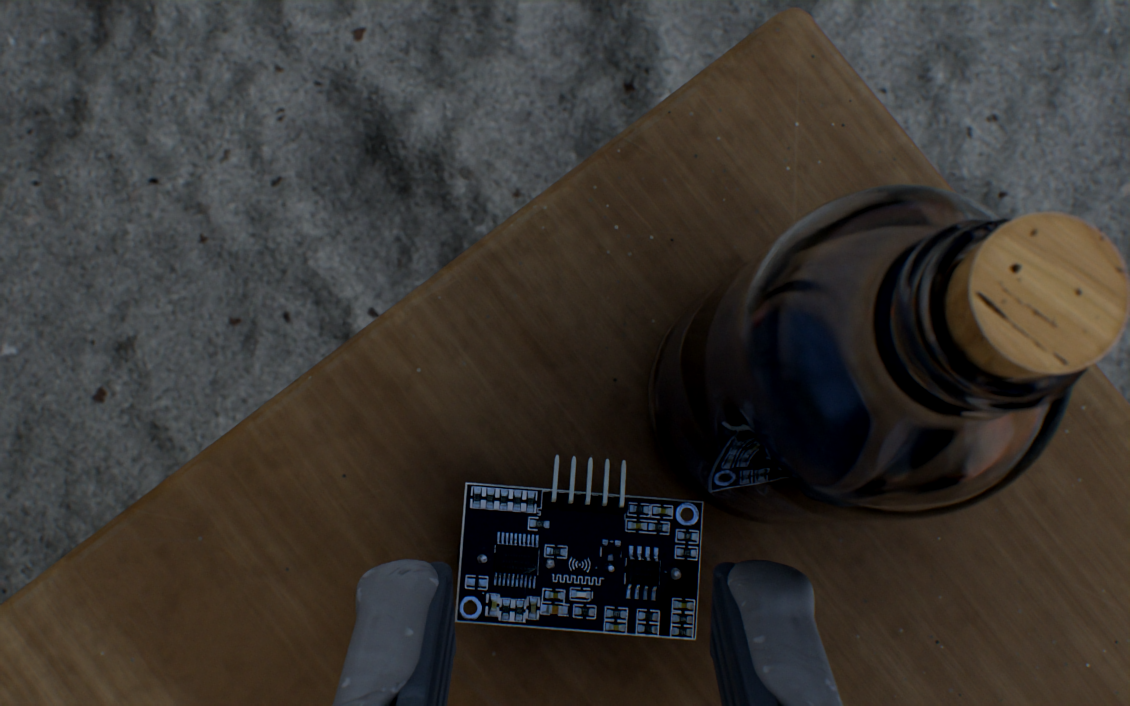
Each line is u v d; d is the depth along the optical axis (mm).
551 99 1005
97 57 990
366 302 978
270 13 1001
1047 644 229
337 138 992
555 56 1009
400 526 225
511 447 228
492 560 213
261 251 979
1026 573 230
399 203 989
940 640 228
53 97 984
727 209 235
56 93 985
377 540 225
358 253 982
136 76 990
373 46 1002
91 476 953
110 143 982
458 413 228
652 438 229
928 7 1030
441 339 230
